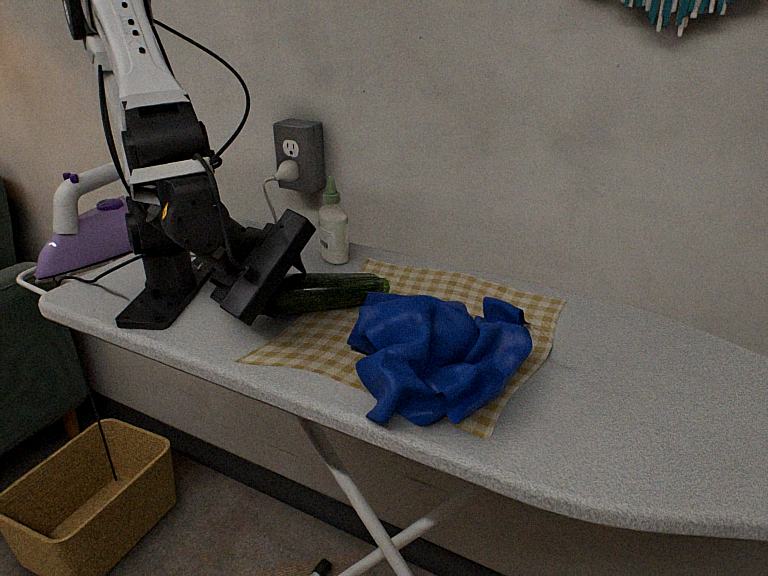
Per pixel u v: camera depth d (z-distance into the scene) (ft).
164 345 2.420
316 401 2.094
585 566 3.935
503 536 4.197
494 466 1.810
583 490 1.719
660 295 2.956
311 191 3.578
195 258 3.051
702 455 1.834
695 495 1.697
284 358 2.318
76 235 3.103
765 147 2.487
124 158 2.513
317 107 3.492
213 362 2.308
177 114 2.032
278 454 5.140
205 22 3.638
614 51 2.616
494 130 3.027
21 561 4.784
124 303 2.722
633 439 1.899
